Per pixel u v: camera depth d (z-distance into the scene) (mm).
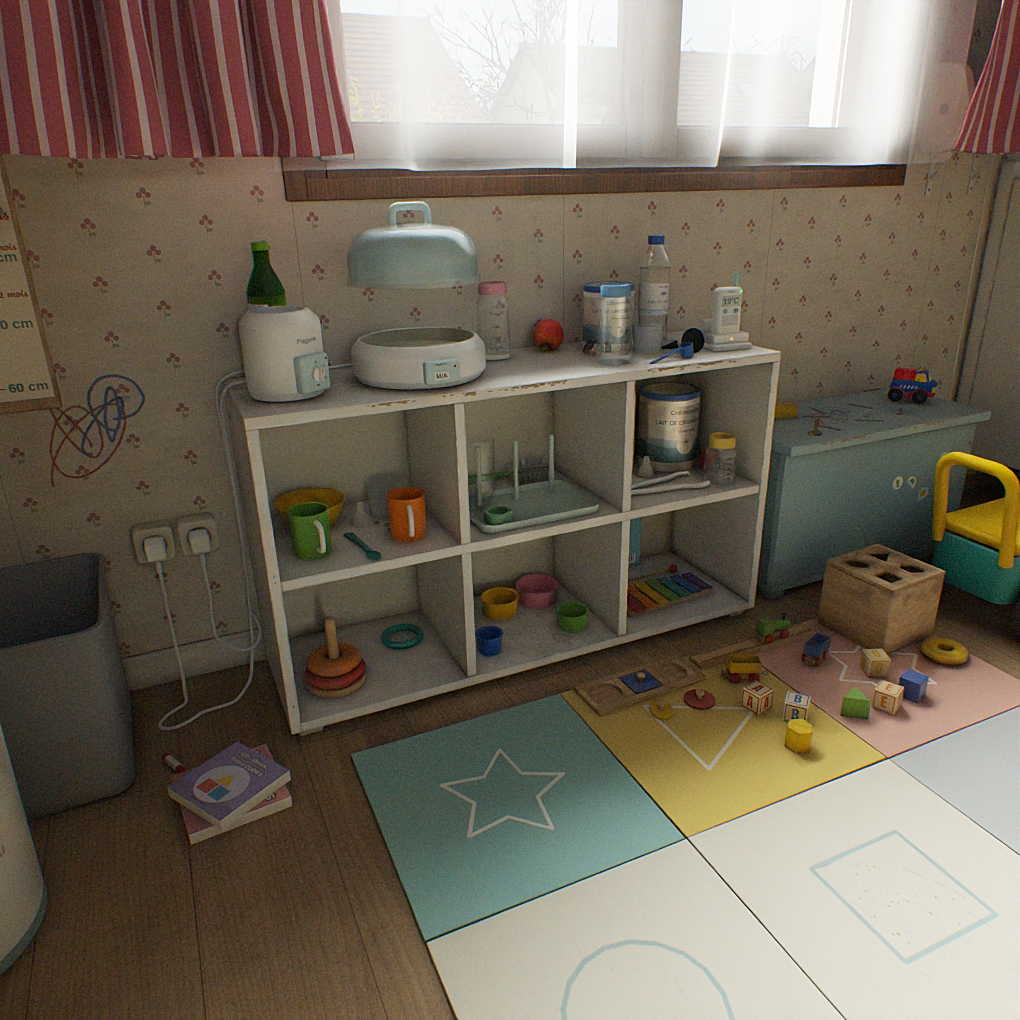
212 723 1435
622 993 931
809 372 2001
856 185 1857
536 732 1380
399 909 1056
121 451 1394
